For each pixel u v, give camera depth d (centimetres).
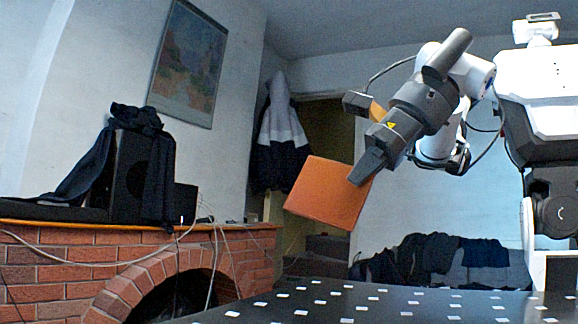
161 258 127.9
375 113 48.2
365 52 326.9
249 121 243.3
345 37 306.7
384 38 302.6
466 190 254.6
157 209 130.4
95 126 133.6
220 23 215.6
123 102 147.7
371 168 44.8
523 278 194.4
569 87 60.5
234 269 168.7
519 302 48.3
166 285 189.6
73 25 122.1
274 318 43.0
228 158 219.4
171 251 136.2
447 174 264.7
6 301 74.6
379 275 186.8
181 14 179.9
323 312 47.1
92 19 130.6
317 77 343.5
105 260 111.6
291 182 239.5
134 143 127.6
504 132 81.3
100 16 134.3
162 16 169.5
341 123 426.8
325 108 442.3
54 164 114.9
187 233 153.2
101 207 117.3
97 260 108.4
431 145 60.6
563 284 57.0
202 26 196.5
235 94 229.3
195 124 190.8
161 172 135.3
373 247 275.1
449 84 45.0
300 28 295.2
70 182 109.1
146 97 158.2
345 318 44.5
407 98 45.3
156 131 138.9
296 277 314.4
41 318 83.4
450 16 254.3
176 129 178.9
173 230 139.3
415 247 237.5
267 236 216.8
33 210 86.6
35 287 84.5
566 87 60.8
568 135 59.9
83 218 102.8
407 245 239.1
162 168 136.0
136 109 133.2
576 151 60.3
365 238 280.2
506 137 79.8
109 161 121.5
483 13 243.0
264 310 46.4
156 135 139.3
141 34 157.0
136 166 127.6
